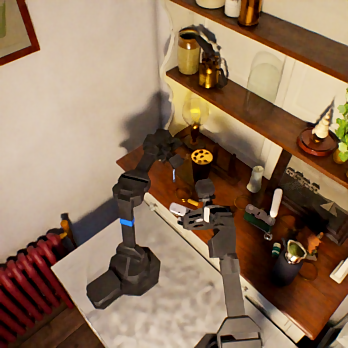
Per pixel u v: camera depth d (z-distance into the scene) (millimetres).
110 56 1439
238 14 998
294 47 898
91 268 1355
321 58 863
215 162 1479
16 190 1493
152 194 1410
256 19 961
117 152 1830
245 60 1199
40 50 1210
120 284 1267
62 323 2040
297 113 1144
